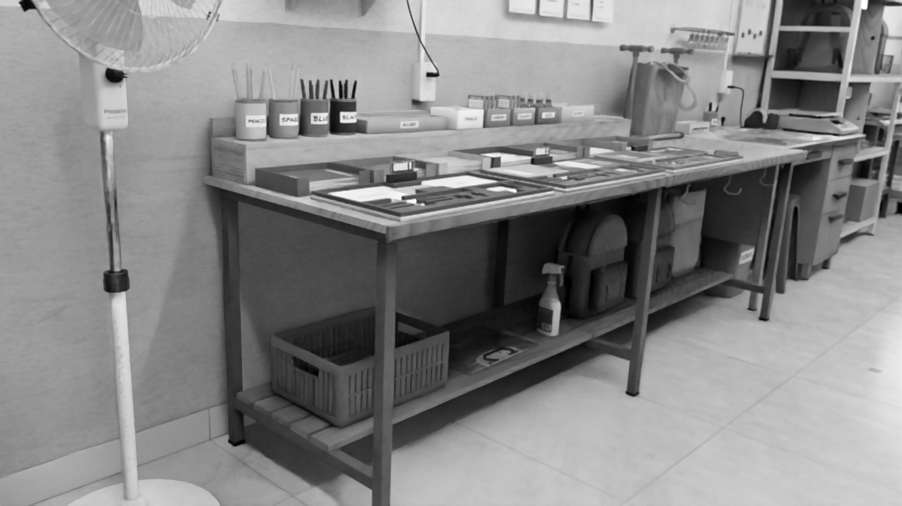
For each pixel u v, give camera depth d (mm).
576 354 2973
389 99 2451
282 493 1969
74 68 1738
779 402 2636
